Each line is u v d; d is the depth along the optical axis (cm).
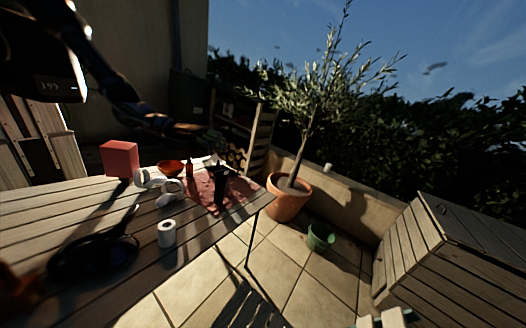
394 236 140.0
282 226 168.4
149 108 44.5
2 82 49.4
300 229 171.3
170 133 42.8
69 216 51.9
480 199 156.1
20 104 61.9
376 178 192.2
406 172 175.2
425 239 101.4
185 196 70.6
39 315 33.9
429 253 94.0
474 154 145.4
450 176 164.7
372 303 123.5
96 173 174.8
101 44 193.9
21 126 63.0
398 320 39.8
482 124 146.0
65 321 33.7
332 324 105.2
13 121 61.4
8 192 55.3
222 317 58.3
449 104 160.5
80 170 83.3
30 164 67.3
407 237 120.6
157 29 223.7
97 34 189.4
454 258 89.0
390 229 154.7
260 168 228.3
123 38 204.3
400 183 192.8
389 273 118.6
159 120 42.0
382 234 166.7
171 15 229.2
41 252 42.7
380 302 116.7
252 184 92.7
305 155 251.3
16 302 31.7
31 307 33.8
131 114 40.3
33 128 65.9
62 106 191.9
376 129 179.9
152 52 228.7
